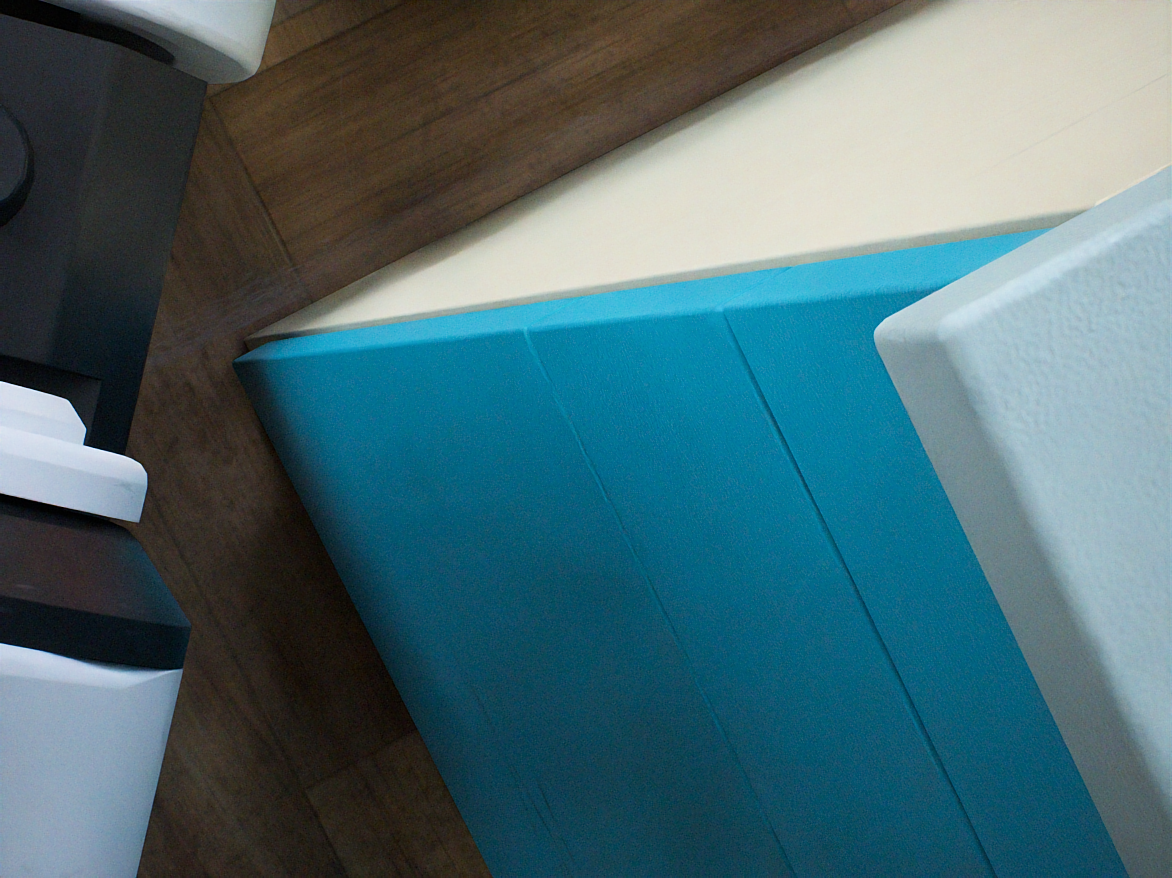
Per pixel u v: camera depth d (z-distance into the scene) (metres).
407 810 1.273
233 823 1.255
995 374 0.423
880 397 0.521
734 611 0.675
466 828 1.279
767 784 0.724
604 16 1.288
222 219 1.251
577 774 0.934
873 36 1.170
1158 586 0.430
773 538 0.620
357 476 1.034
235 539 1.254
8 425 0.643
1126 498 0.428
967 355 0.423
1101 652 0.428
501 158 1.278
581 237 0.893
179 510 1.248
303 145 1.258
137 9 1.055
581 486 0.749
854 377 0.528
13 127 0.984
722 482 0.634
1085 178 0.490
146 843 1.247
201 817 1.252
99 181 1.031
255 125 1.253
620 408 0.680
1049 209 0.476
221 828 1.254
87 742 0.629
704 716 0.748
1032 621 0.444
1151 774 0.431
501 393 0.779
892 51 1.029
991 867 0.597
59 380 1.046
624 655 0.796
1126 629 0.429
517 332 0.734
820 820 0.695
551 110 1.283
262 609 1.257
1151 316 0.429
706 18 1.298
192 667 1.250
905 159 0.658
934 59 0.901
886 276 0.505
